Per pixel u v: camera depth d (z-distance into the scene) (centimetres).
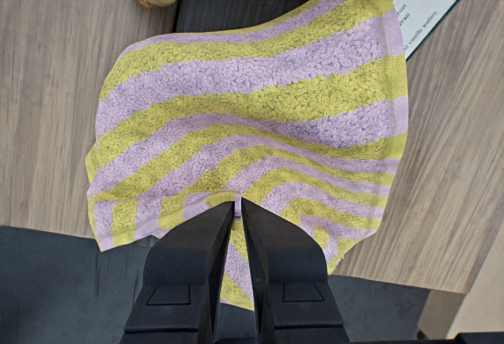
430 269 24.2
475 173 22.3
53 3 15.4
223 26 16.9
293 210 17.8
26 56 15.8
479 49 19.7
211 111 13.1
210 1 16.5
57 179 17.8
